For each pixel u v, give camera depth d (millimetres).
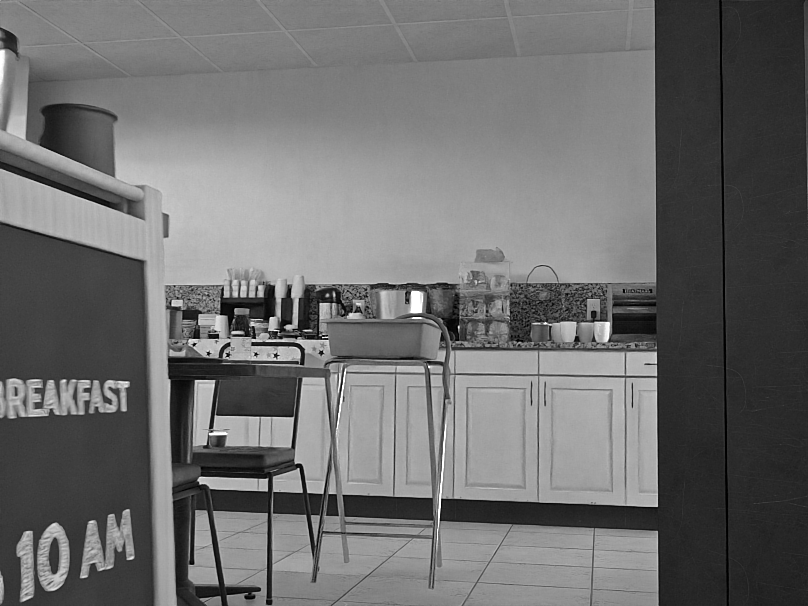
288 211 5717
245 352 2637
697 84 2528
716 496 2400
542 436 4688
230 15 4964
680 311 2531
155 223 1054
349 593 3159
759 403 2311
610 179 5353
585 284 5313
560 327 4757
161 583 1001
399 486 4808
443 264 5502
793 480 2222
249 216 5764
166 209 5877
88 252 920
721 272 2428
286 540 4177
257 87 5825
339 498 3535
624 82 5384
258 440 4977
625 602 3088
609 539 4338
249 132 5811
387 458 4833
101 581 896
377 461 4842
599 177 5366
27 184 817
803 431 2208
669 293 2566
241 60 5663
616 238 5319
